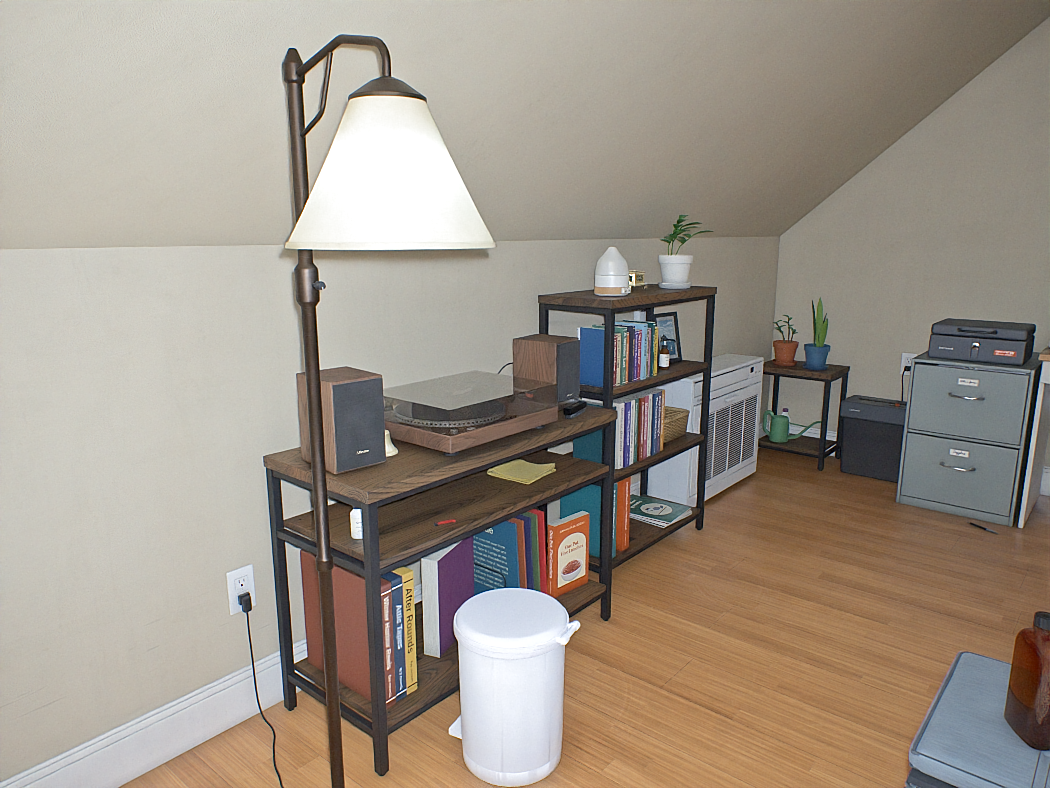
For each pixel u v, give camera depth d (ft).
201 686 6.049
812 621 7.946
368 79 4.939
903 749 5.985
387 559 5.434
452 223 3.355
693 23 6.301
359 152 3.322
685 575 9.010
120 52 3.866
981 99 11.448
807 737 6.128
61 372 4.955
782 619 7.987
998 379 10.267
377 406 5.629
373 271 6.799
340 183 3.314
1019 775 3.748
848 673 7.012
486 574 7.155
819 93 8.948
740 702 6.584
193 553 5.840
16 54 3.599
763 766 5.797
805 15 7.147
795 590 8.630
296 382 6.340
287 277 6.139
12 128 3.930
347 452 5.508
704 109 7.783
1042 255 11.273
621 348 8.318
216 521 5.952
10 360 4.724
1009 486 10.391
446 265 7.480
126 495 5.387
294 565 6.578
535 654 5.337
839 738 6.115
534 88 5.959
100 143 4.296
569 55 5.816
